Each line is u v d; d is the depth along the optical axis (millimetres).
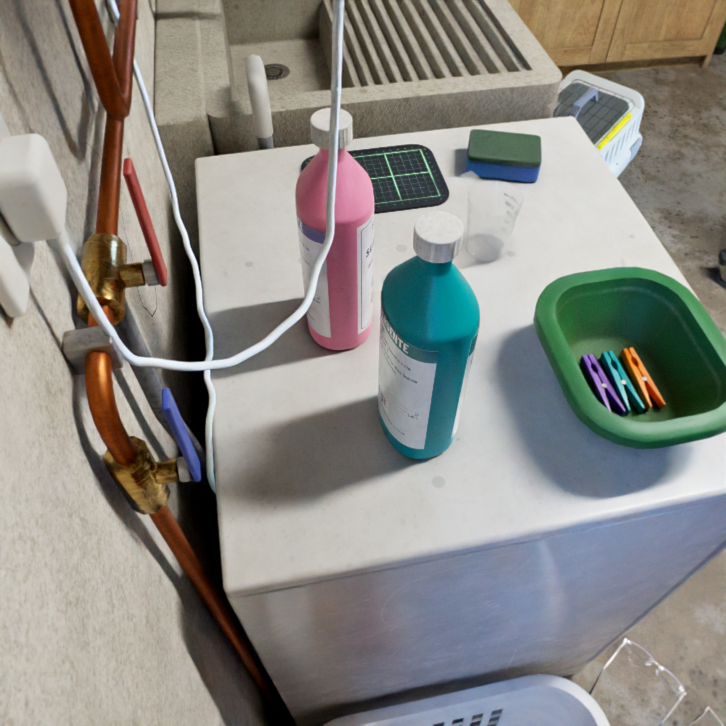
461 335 475
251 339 699
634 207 830
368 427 633
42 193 288
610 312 680
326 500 587
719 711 1233
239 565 551
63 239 325
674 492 591
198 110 899
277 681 823
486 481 599
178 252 959
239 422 636
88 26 401
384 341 525
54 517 331
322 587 573
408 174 863
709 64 2706
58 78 458
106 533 413
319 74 1454
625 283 661
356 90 938
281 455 615
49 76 436
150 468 428
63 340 385
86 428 408
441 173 864
